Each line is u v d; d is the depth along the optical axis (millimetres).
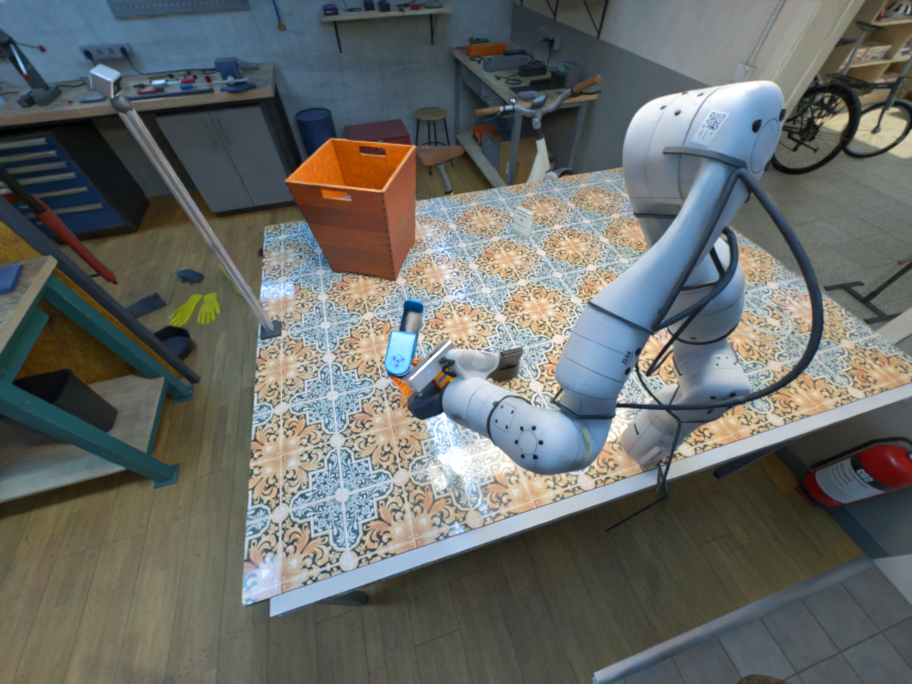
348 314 1091
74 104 2273
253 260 2697
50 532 1539
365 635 1310
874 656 1259
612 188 1545
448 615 1344
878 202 3103
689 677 1230
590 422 381
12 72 2481
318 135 3019
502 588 1395
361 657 1272
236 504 1602
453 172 3534
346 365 971
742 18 1425
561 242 1307
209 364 2091
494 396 439
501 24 3079
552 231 1351
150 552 1487
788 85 1401
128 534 1530
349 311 1099
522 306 1104
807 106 3906
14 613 1363
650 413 697
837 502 1385
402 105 3330
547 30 2588
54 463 1504
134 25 2479
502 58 2603
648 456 755
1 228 1187
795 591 1373
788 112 1501
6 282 1181
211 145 2608
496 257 1256
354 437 840
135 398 1698
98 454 1370
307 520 728
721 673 1236
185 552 1485
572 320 1065
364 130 3210
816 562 1437
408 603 1369
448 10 2682
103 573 1442
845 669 1238
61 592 1403
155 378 1768
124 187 2914
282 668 1256
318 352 1000
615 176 1611
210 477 1679
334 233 1059
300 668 1256
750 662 1252
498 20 3051
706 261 396
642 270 309
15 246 1239
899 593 1371
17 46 2193
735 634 1300
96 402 1536
